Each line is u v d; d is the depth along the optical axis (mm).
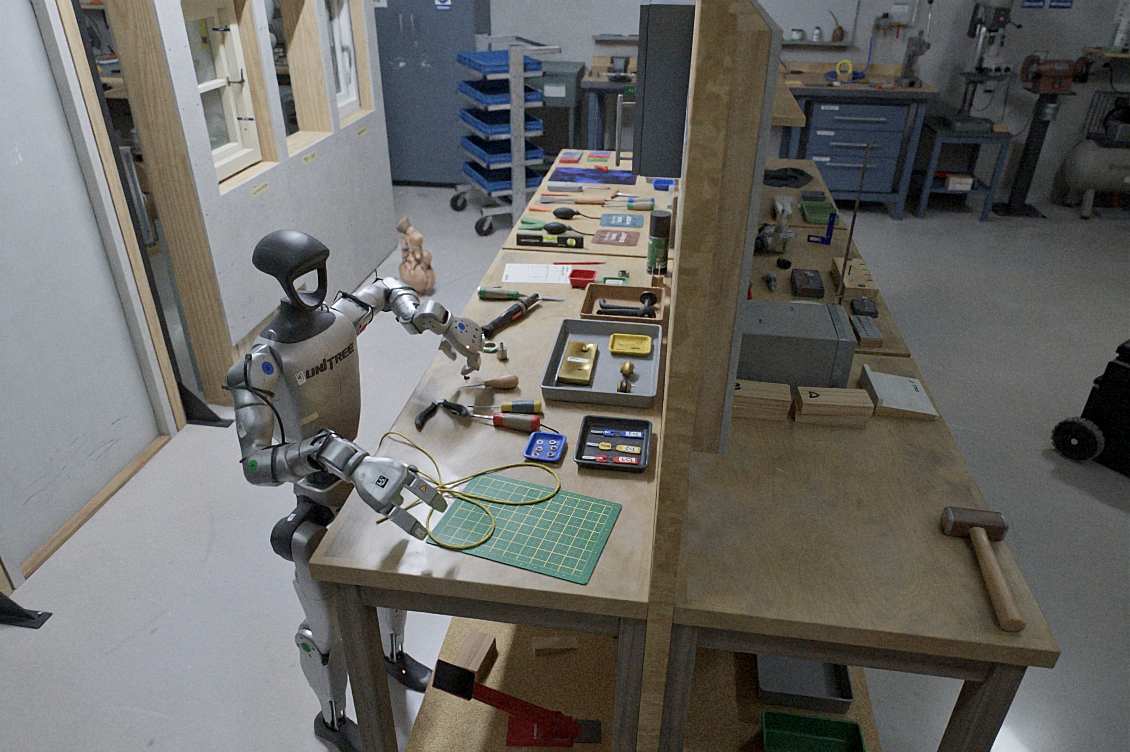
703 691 1955
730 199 1005
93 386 2787
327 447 1323
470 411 1746
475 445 1631
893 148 5424
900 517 1438
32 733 2020
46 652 2245
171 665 2209
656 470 1559
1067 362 3798
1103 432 3010
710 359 1122
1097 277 4738
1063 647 2283
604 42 5987
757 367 1799
